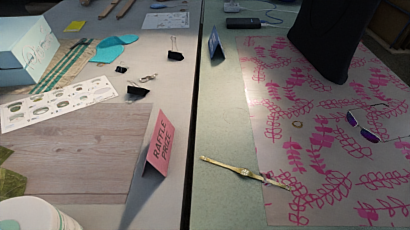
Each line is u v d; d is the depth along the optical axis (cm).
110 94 64.2
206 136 52.9
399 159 48.0
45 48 76.0
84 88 66.3
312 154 49.0
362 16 55.6
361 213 39.7
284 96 63.5
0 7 321.8
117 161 47.7
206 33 93.9
